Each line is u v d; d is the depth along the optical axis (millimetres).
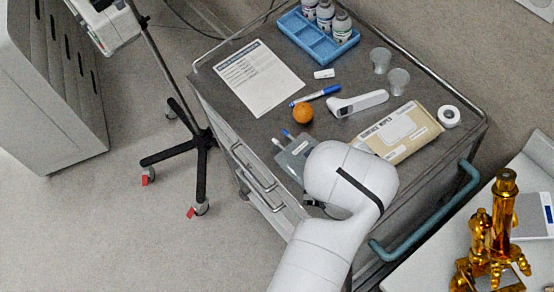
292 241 492
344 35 1188
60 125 1973
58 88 1846
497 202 667
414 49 1191
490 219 732
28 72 1676
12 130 1883
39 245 2085
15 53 1585
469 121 1077
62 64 1995
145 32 1480
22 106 1797
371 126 1055
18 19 1658
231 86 1213
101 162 2259
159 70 2490
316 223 486
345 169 505
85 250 2045
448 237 974
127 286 1941
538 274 909
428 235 1693
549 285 895
